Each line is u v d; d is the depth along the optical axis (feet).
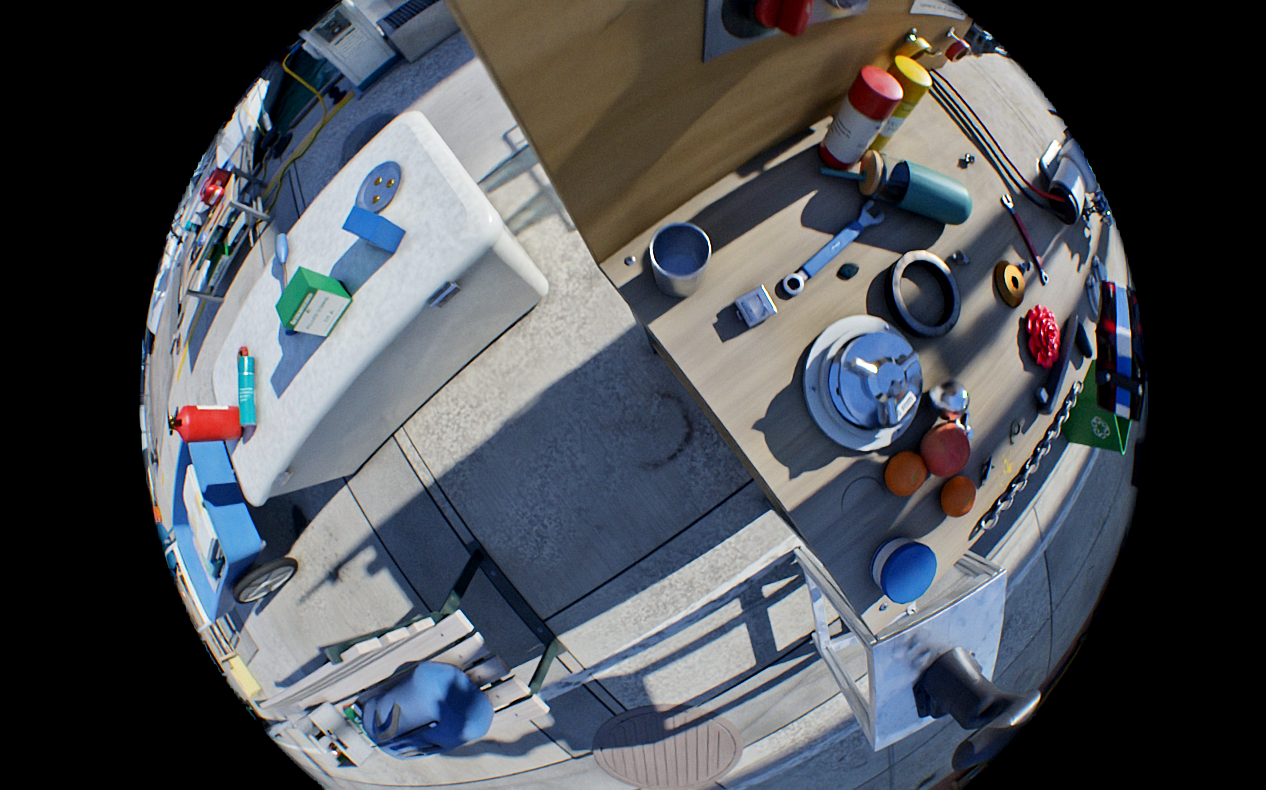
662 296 1.869
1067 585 3.933
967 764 0.931
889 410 1.536
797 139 1.828
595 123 0.969
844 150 1.614
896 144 1.782
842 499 1.795
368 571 4.823
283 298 2.236
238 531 3.359
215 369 2.929
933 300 1.767
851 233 1.768
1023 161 1.686
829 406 1.711
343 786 5.121
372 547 4.816
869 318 1.756
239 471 2.862
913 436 1.770
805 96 1.455
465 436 4.715
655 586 4.528
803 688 4.361
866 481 1.787
